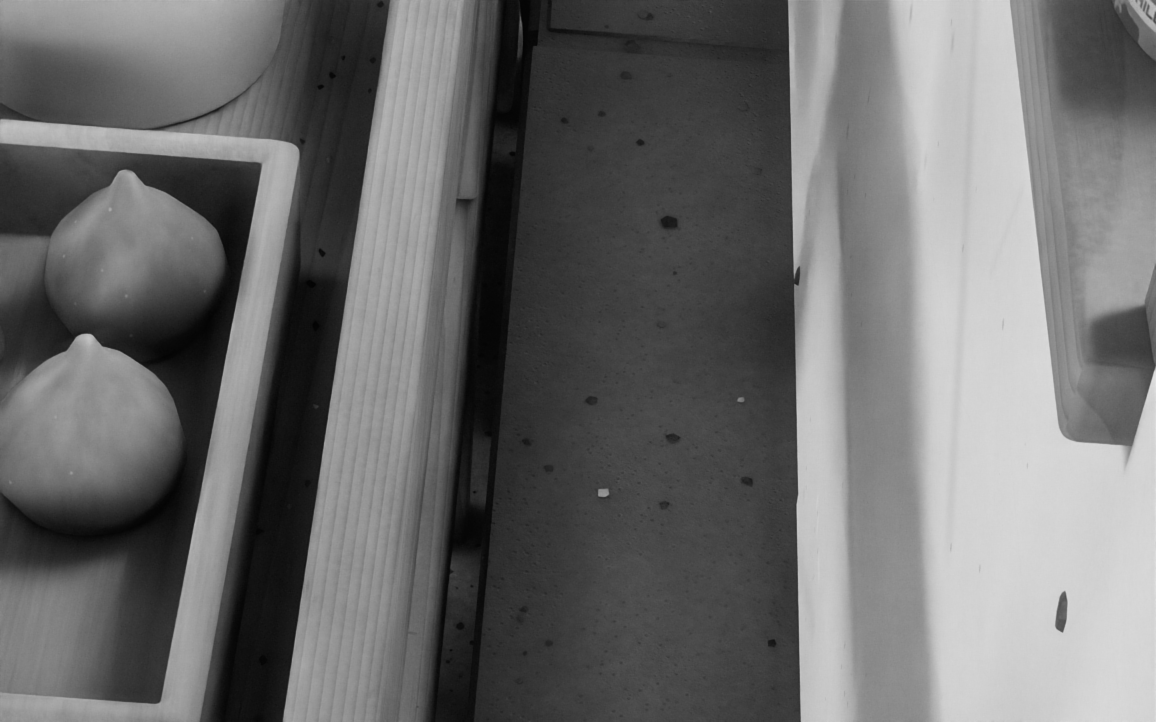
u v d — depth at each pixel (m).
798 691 0.839
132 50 0.678
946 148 0.608
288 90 0.718
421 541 0.829
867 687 0.675
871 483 0.697
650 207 0.994
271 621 0.591
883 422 0.682
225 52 0.694
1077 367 0.394
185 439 0.595
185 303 0.617
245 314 0.600
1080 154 0.424
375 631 0.526
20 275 0.651
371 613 0.529
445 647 2.041
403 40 0.655
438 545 0.829
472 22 0.740
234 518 0.561
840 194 0.829
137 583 0.586
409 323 0.587
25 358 0.631
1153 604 0.377
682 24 1.071
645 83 1.044
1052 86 0.436
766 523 0.888
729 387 0.931
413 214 0.611
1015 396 0.498
